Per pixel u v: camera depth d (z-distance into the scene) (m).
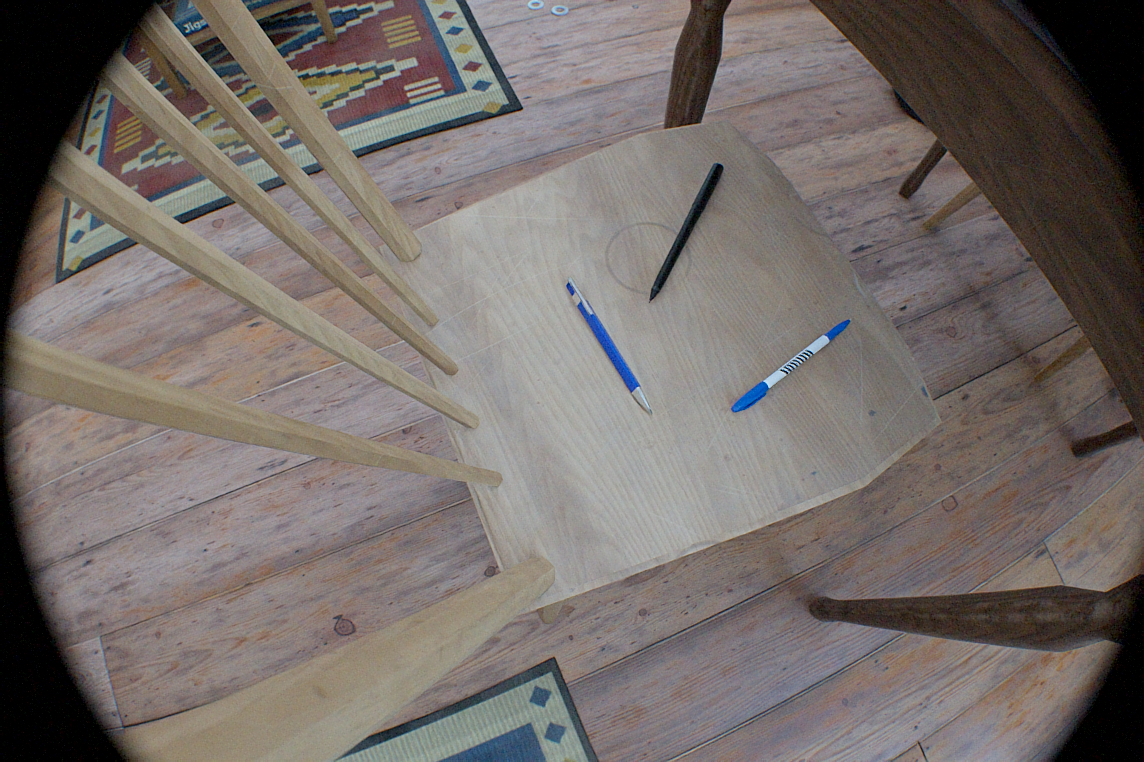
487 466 0.396
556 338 0.436
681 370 0.429
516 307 0.446
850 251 1.024
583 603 0.781
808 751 0.712
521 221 0.477
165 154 1.077
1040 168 0.249
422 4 1.269
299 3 1.101
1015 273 1.026
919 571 0.807
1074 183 0.233
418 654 0.144
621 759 0.706
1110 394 0.933
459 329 0.437
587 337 0.437
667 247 0.472
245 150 1.077
